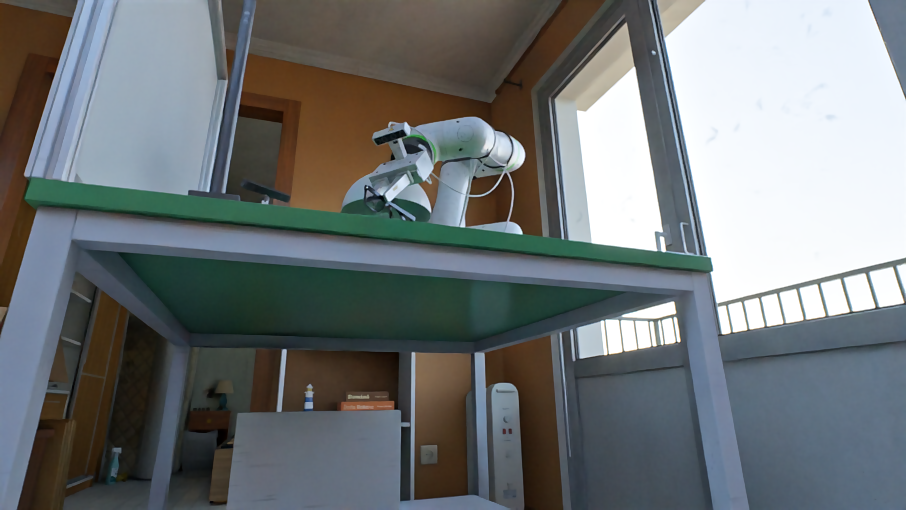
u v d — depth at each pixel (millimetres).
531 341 2326
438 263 693
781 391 1210
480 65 2853
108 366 3766
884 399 1005
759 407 1261
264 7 2391
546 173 2420
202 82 1451
